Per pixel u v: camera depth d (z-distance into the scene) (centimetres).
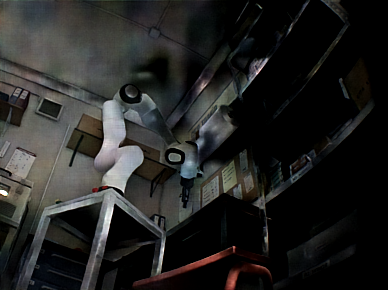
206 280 53.6
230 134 180.4
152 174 282.4
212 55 249.4
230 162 180.2
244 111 121.7
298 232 94.0
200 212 101.2
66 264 164.8
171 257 138.9
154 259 101.0
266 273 40.9
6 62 325.4
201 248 123.0
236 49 146.3
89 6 249.5
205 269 48.0
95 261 77.0
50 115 303.9
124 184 122.6
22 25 283.2
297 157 99.4
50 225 232.4
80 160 281.1
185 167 134.9
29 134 282.1
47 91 325.2
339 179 67.6
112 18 253.3
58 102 319.6
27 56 314.0
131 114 336.3
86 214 109.9
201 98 270.4
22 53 312.3
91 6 249.0
